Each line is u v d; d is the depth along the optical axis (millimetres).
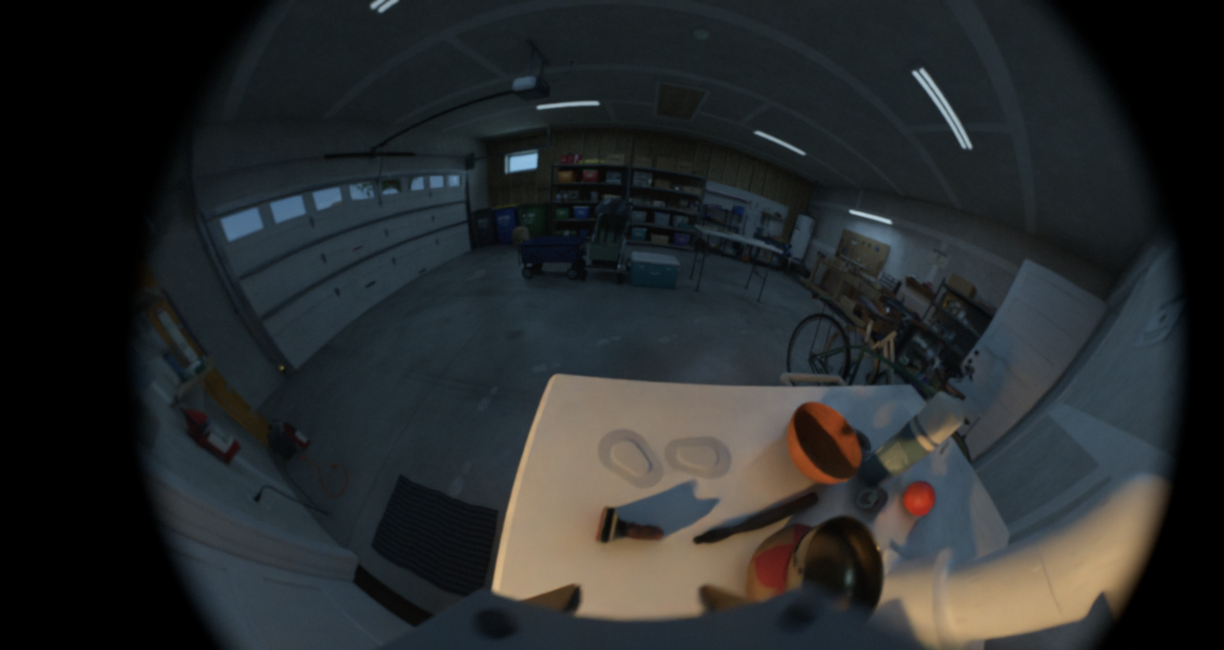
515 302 2122
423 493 562
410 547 344
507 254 3675
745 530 159
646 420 269
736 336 2157
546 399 267
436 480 649
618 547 147
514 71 958
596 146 3807
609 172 4037
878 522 147
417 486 568
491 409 1087
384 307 1685
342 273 975
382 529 314
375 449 568
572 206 4485
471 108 1417
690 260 4385
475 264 3141
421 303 1885
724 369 1718
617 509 177
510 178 3890
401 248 1996
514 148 3387
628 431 251
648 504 186
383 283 1786
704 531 167
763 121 2079
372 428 640
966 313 1149
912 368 2131
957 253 1202
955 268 1292
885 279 2682
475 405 1073
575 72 1260
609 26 582
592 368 1522
